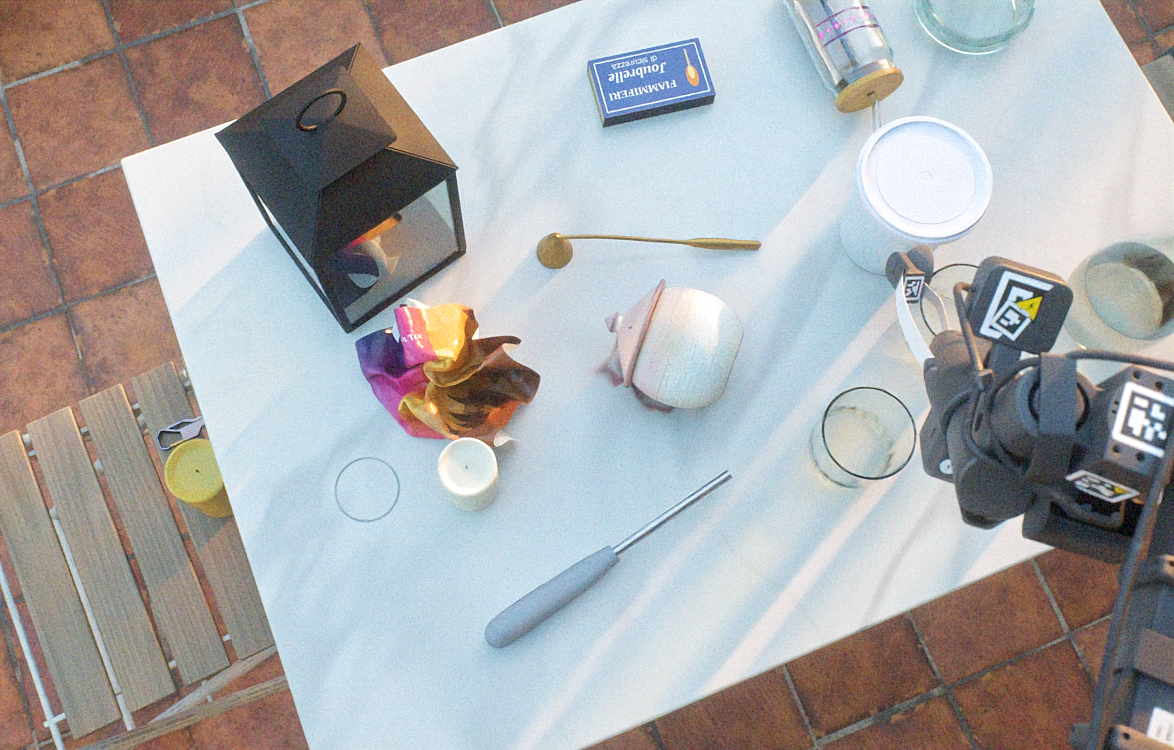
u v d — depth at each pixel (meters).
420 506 1.132
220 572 1.390
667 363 1.076
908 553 1.125
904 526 1.133
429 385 1.131
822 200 1.230
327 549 1.119
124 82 2.078
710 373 1.077
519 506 1.133
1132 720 0.573
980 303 0.739
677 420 1.160
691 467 1.146
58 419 1.440
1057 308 0.733
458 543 1.122
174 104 2.067
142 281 1.972
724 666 1.093
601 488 1.139
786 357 1.180
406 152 1.001
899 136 1.099
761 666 1.093
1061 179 1.240
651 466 1.146
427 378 1.143
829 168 1.240
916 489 1.143
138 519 1.407
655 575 1.116
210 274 1.197
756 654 1.096
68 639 1.366
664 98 1.237
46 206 2.008
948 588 1.116
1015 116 1.261
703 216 1.223
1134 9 2.150
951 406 0.743
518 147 1.243
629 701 1.083
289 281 1.196
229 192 1.223
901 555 1.125
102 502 1.412
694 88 1.241
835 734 1.780
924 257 0.919
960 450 0.700
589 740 1.072
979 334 0.743
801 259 1.210
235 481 1.136
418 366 1.137
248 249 1.205
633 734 1.774
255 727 1.770
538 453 1.148
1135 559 0.579
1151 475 0.596
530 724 1.076
